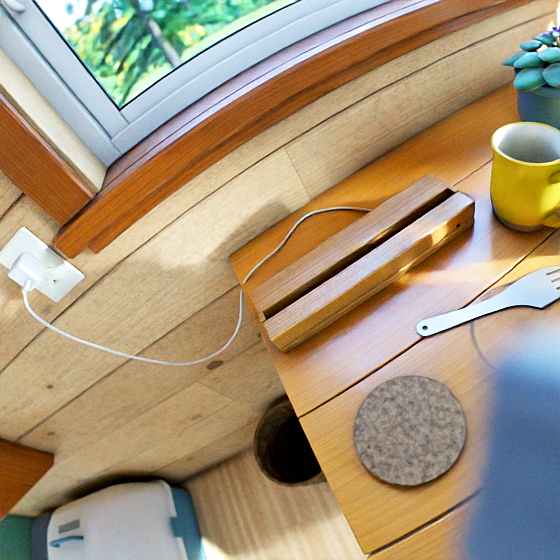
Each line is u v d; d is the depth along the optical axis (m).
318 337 0.329
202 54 0.364
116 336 0.492
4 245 0.319
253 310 0.391
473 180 0.358
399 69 0.381
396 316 0.304
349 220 0.411
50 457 0.630
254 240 0.473
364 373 0.284
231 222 0.447
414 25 0.306
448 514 0.183
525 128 0.253
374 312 0.317
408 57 0.372
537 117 0.300
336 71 0.321
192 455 0.920
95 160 0.369
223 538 0.854
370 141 0.445
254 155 0.395
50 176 0.288
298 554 0.747
